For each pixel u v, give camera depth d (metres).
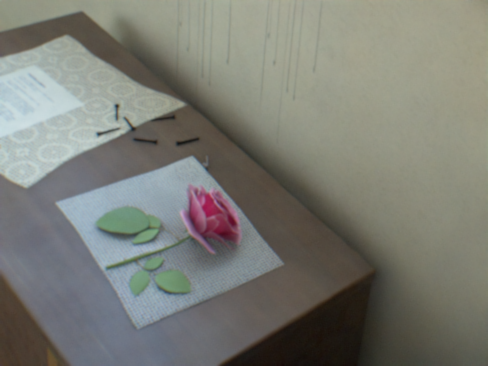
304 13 1.470
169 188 1.514
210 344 1.259
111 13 2.007
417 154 1.358
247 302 1.328
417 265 1.437
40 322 1.260
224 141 1.639
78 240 1.393
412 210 1.406
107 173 1.529
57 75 1.750
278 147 1.649
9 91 1.687
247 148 1.734
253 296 1.339
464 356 1.414
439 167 1.329
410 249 1.439
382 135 1.409
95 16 2.073
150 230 1.418
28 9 2.359
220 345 1.259
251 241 1.430
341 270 1.404
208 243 1.377
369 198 1.483
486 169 1.256
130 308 1.295
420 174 1.367
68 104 1.675
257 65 1.623
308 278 1.382
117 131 1.625
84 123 1.634
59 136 1.595
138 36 1.942
